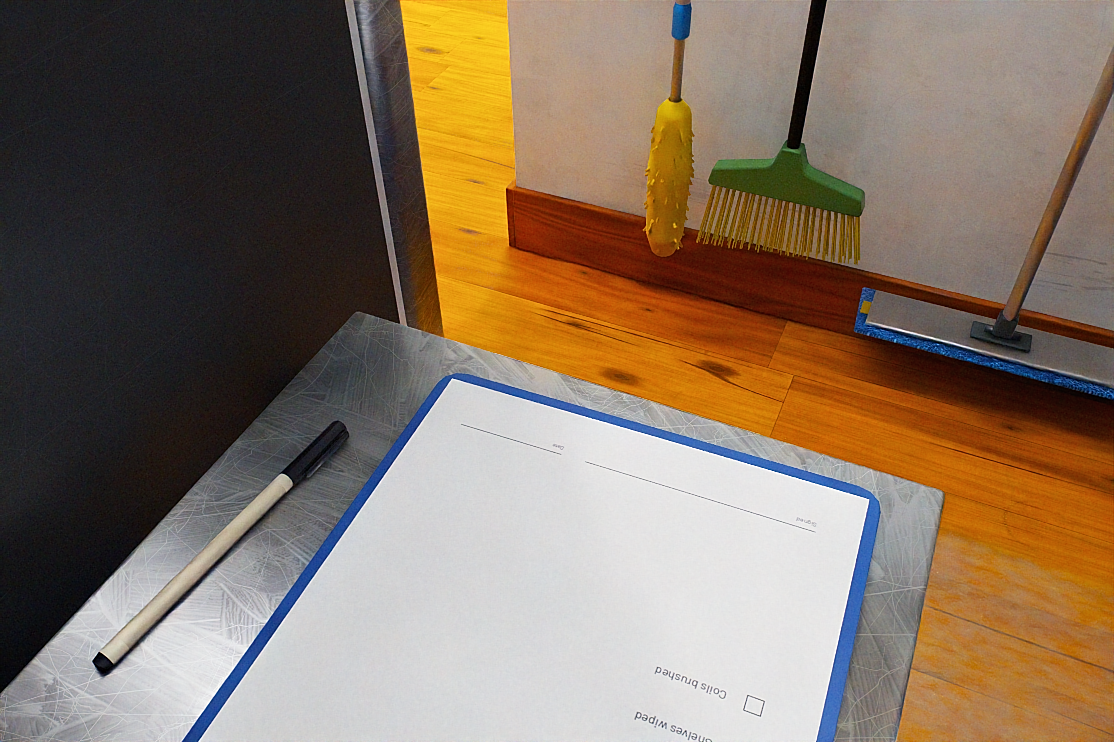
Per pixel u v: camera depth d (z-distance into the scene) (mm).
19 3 334
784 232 1713
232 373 504
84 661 384
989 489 1600
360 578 406
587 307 1965
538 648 380
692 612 391
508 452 456
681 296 1986
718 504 431
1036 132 1496
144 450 458
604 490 438
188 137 426
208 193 448
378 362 510
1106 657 1373
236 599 404
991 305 1710
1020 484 1607
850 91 1581
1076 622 1415
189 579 403
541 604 395
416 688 369
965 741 1286
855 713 362
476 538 420
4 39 332
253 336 511
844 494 435
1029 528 1540
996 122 1512
